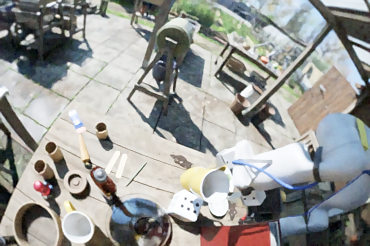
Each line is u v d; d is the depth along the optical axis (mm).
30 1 824
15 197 245
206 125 2010
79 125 519
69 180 384
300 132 3335
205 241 422
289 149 206
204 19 4704
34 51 1409
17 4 790
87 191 403
